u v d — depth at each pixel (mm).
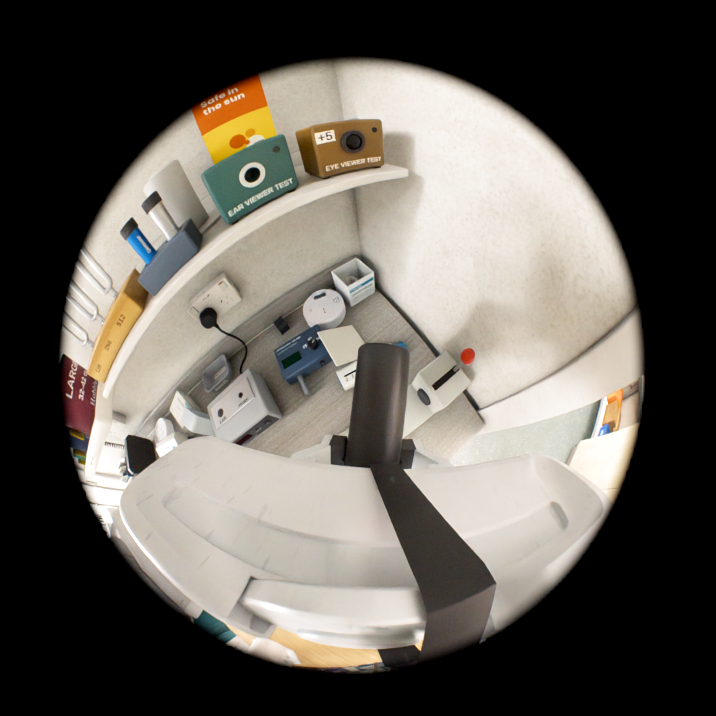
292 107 111
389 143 167
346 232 427
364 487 61
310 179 164
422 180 186
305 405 422
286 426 408
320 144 112
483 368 313
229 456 69
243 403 357
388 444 96
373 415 99
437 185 174
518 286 165
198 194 166
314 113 137
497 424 318
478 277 222
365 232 418
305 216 336
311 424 405
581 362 102
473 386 370
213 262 292
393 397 101
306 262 441
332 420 403
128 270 149
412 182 203
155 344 304
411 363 428
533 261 126
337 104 129
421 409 379
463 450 1099
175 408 399
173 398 440
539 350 174
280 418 407
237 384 375
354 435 102
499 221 137
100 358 87
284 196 148
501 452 1035
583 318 90
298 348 423
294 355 416
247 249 322
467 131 74
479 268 211
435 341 431
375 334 465
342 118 163
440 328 385
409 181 206
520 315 184
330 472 69
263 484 57
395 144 162
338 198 334
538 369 186
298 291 481
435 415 380
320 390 430
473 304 261
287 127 147
